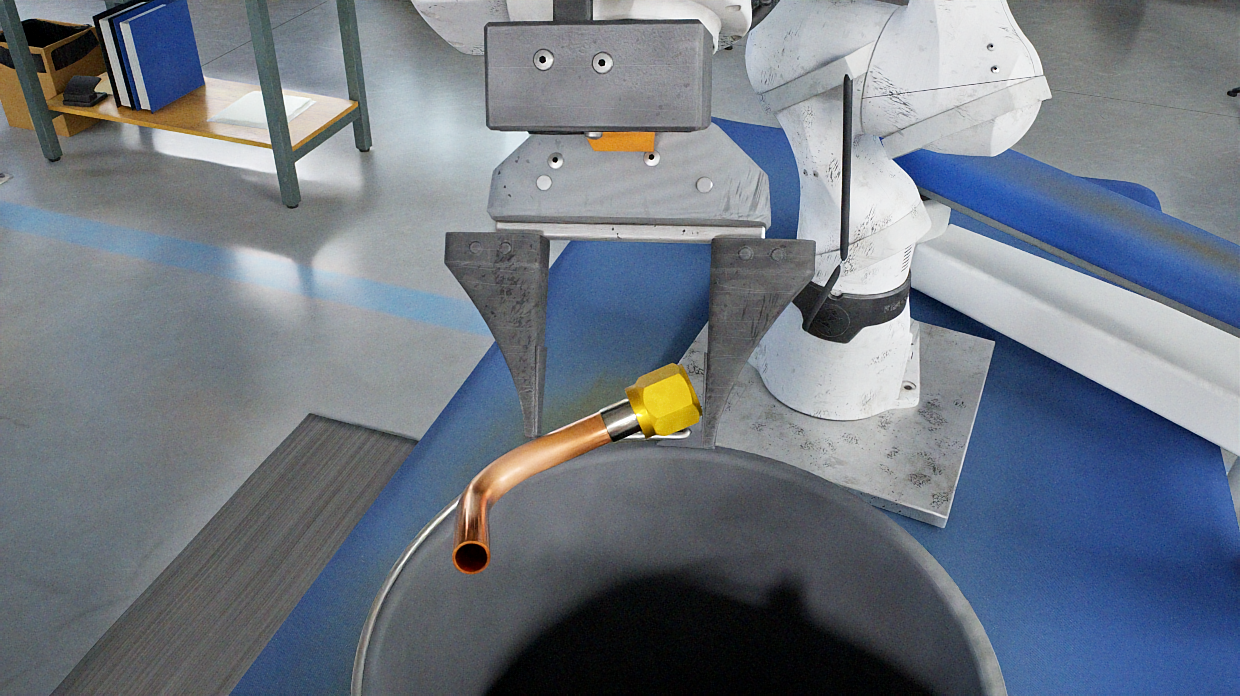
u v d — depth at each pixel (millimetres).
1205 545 863
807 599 580
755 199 356
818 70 812
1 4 3115
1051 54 4608
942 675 486
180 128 3224
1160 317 1032
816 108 836
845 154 823
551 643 622
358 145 3543
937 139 783
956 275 1121
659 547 601
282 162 3101
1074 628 797
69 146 3556
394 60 4322
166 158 3488
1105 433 996
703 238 370
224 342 2601
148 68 3251
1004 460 961
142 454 2243
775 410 990
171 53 3337
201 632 1839
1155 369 977
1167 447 973
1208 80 4396
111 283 2820
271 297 2779
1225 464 2298
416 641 503
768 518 569
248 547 2013
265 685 727
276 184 3341
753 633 620
